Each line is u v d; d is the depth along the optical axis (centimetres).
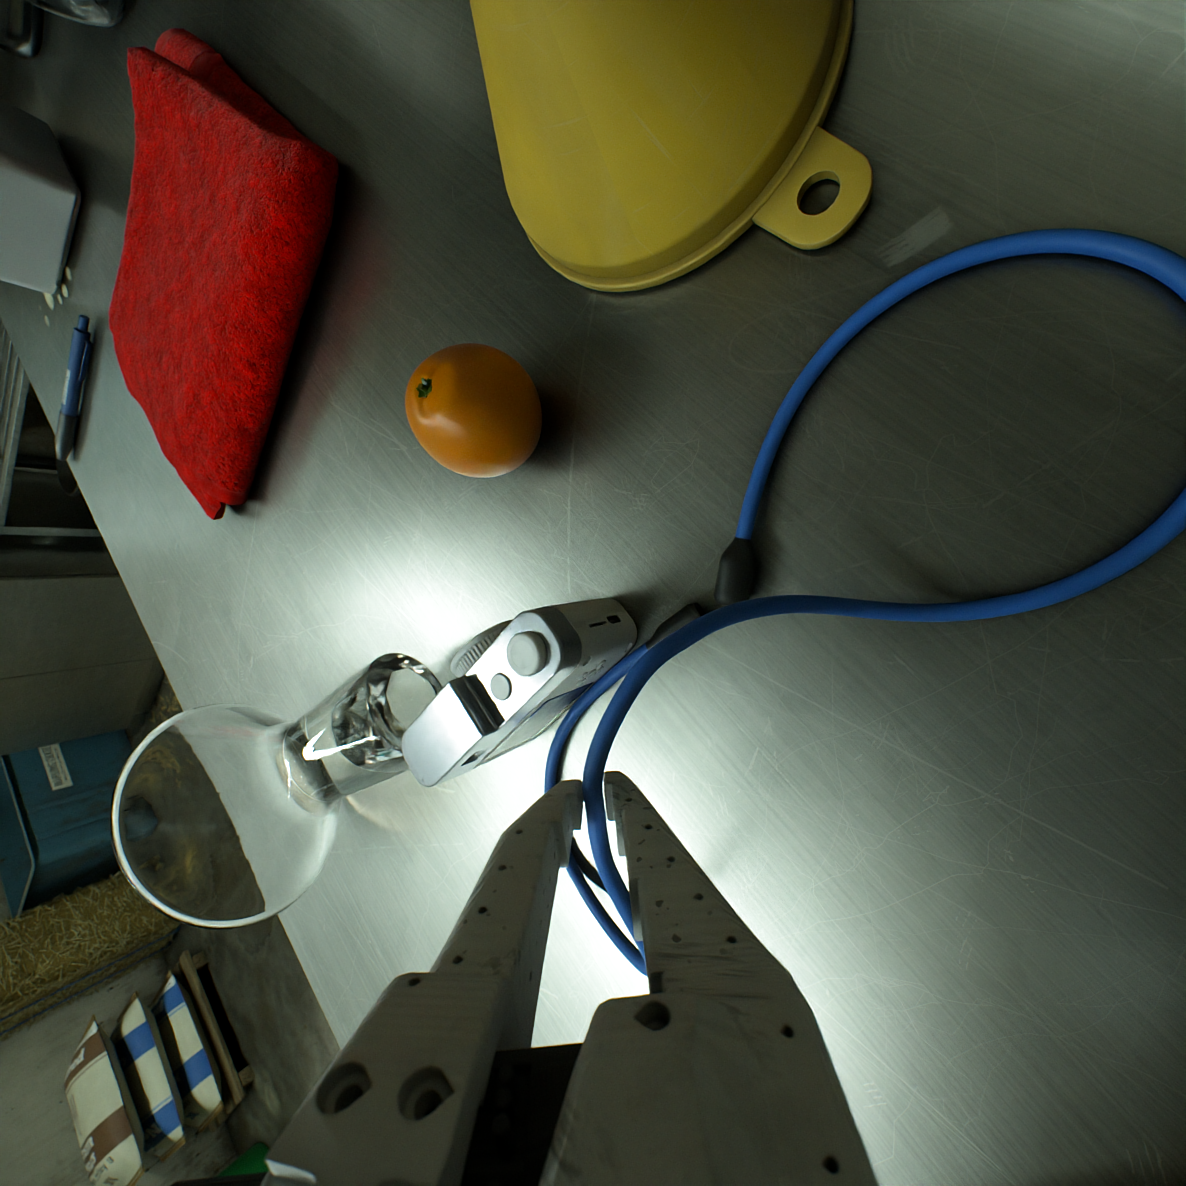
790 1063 6.6
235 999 236.5
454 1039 6.6
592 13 12.7
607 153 15.0
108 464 46.0
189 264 29.9
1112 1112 13.6
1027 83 13.4
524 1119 6.5
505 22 13.3
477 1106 6.3
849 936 16.7
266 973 220.4
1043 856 14.1
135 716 278.4
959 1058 15.3
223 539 36.2
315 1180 5.5
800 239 15.8
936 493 14.8
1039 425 13.6
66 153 47.0
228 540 35.8
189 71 32.0
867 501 15.8
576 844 22.0
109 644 216.2
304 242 26.8
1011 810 14.4
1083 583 12.9
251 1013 229.4
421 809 27.0
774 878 17.8
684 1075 5.9
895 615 14.4
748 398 17.4
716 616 13.3
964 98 14.0
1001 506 14.1
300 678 32.2
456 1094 6.0
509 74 14.4
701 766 19.0
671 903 9.5
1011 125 13.6
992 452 14.1
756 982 7.7
